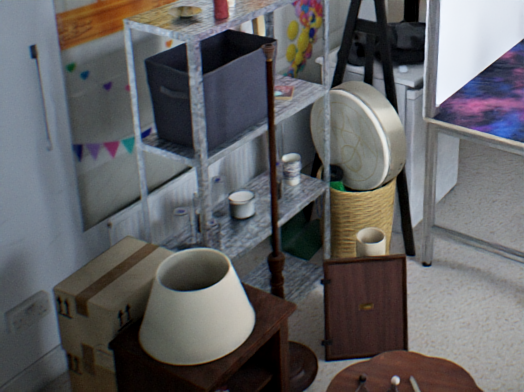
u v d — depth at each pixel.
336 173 3.481
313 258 3.689
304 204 3.235
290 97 3.088
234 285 2.290
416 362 2.514
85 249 2.969
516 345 3.197
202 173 2.609
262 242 3.792
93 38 2.809
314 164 3.867
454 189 4.321
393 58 3.714
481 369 3.065
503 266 3.687
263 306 2.439
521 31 4.333
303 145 4.207
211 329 2.212
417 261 3.698
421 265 3.670
